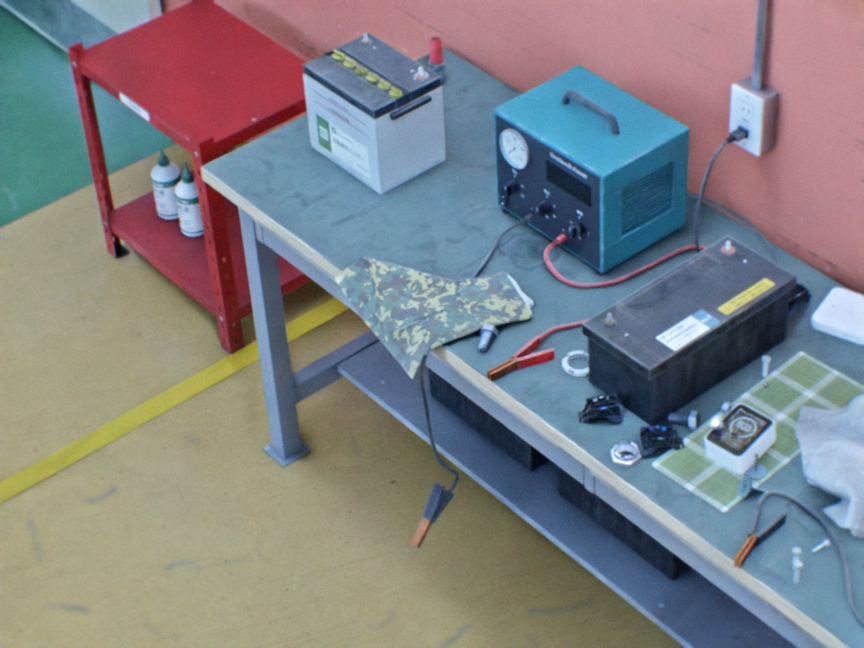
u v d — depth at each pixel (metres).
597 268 3.653
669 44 3.711
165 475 4.469
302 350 4.781
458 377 3.647
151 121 4.541
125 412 4.640
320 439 4.535
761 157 3.648
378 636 4.069
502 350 3.515
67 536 4.336
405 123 3.843
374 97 3.801
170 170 4.939
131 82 4.630
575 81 3.745
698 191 3.844
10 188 5.364
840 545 3.101
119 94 4.616
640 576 3.903
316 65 3.900
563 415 3.376
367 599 4.149
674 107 3.785
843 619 2.994
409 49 4.447
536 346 3.509
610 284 3.637
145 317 4.909
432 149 3.931
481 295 3.609
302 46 4.830
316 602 4.149
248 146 4.048
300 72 4.626
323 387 4.456
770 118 3.554
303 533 4.307
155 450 4.535
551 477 4.129
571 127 3.627
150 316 4.911
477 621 4.086
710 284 3.406
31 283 5.038
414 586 4.170
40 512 4.398
